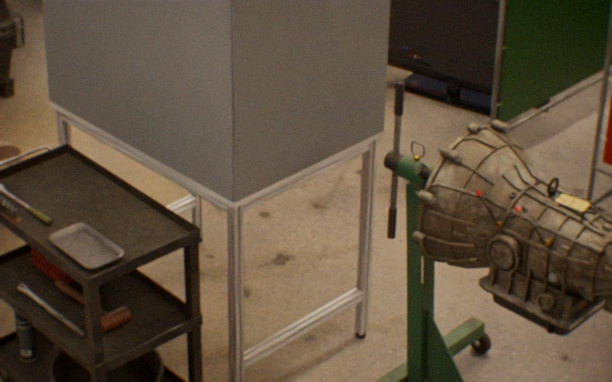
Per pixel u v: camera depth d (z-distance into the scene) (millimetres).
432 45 6713
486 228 3963
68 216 4284
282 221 5775
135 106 4427
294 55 4170
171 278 5395
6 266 4606
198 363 4423
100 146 6309
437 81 6930
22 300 4437
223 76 4041
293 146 4331
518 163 4020
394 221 4444
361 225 4836
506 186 3960
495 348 5035
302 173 4426
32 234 4189
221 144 4166
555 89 6290
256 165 4236
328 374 4890
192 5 4026
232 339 4543
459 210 3969
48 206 4334
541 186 3980
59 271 4498
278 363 4940
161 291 4480
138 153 4522
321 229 5727
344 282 5394
